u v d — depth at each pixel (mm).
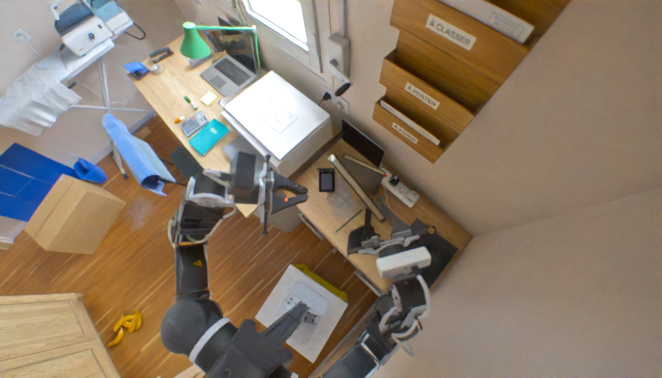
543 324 367
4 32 1077
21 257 1736
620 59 281
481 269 701
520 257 573
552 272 438
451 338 560
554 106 397
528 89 411
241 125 984
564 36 315
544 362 313
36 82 1188
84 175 1834
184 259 503
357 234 945
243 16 1014
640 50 257
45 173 1713
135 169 959
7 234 1745
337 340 1441
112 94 1777
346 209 1003
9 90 1190
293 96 1001
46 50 1292
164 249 1705
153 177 1140
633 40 257
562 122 405
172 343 418
